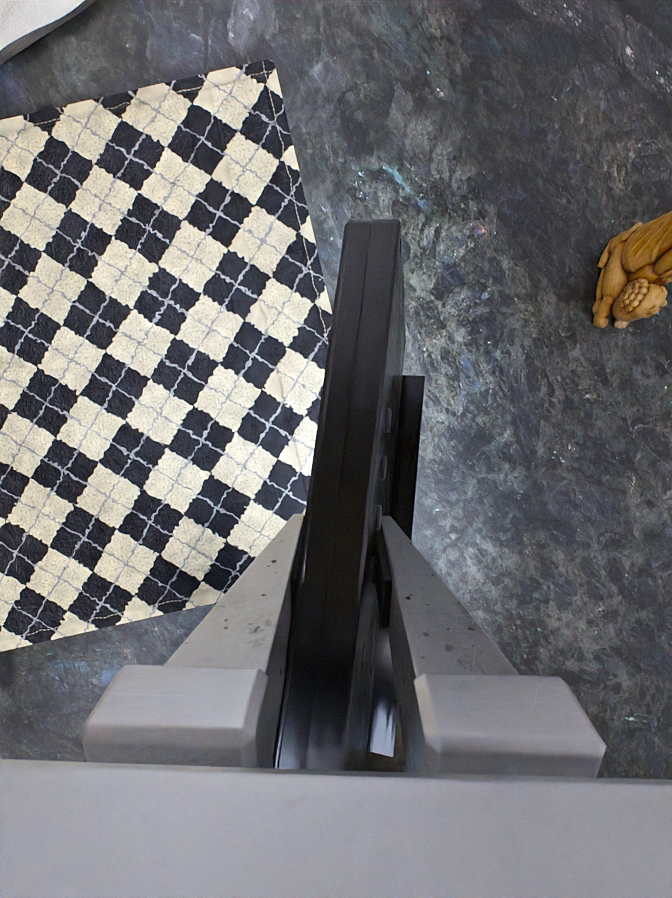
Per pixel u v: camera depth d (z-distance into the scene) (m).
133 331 0.271
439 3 0.266
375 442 0.094
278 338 0.273
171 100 0.262
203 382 0.274
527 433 0.285
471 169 0.273
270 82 0.263
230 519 0.280
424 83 0.269
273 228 0.269
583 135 0.273
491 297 0.279
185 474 0.278
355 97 0.268
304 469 0.279
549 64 0.270
